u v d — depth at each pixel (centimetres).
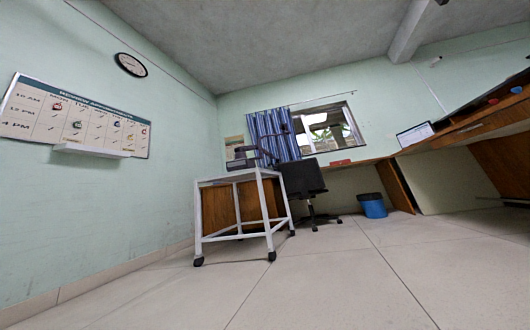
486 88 230.6
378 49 265.8
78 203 102.5
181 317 60.4
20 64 97.6
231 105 303.2
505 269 60.0
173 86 214.7
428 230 110.5
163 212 151.3
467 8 218.8
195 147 218.6
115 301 79.1
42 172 93.1
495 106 63.3
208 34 201.9
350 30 225.1
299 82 292.3
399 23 225.7
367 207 168.8
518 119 59.0
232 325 52.9
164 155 170.6
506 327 39.4
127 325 60.5
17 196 83.3
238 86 303.4
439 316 45.0
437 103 236.2
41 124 97.2
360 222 158.6
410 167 161.6
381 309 50.3
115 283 100.7
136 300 77.2
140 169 143.8
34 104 97.0
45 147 96.9
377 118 245.1
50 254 87.3
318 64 278.8
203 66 247.7
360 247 99.3
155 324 58.8
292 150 236.0
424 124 172.3
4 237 76.9
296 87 289.9
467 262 67.8
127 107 149.7
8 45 95.5
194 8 173.1
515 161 123.5
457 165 154.9
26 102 94.4
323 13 197.6
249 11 183.6
